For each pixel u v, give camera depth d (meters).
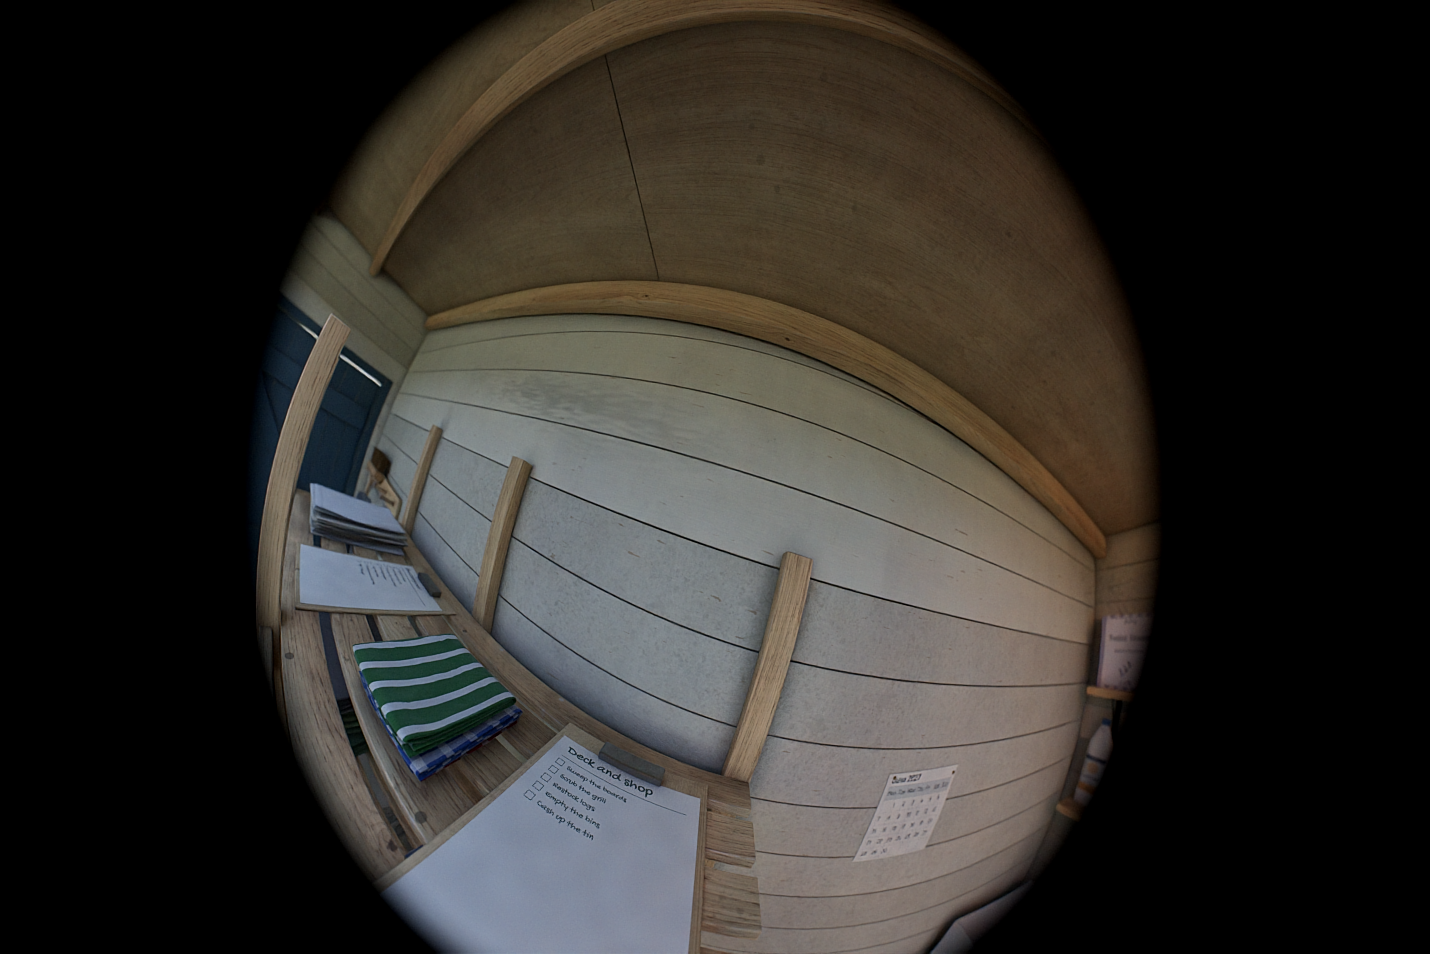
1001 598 0.303
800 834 0.264
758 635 0.366
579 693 0.365
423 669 0.152
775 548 0.393
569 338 0.556
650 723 0.346
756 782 0.304
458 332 0.722
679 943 0.060
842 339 0.413
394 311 0.583
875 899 0.174
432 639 0.197
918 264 0.236
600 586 0.406
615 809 0.174
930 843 0.192
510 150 0.203
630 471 0.446
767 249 0.353
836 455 0.416
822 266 0.336
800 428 0.434
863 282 0.321
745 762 0.290
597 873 0.099
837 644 0.347
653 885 0.104
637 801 0.195
